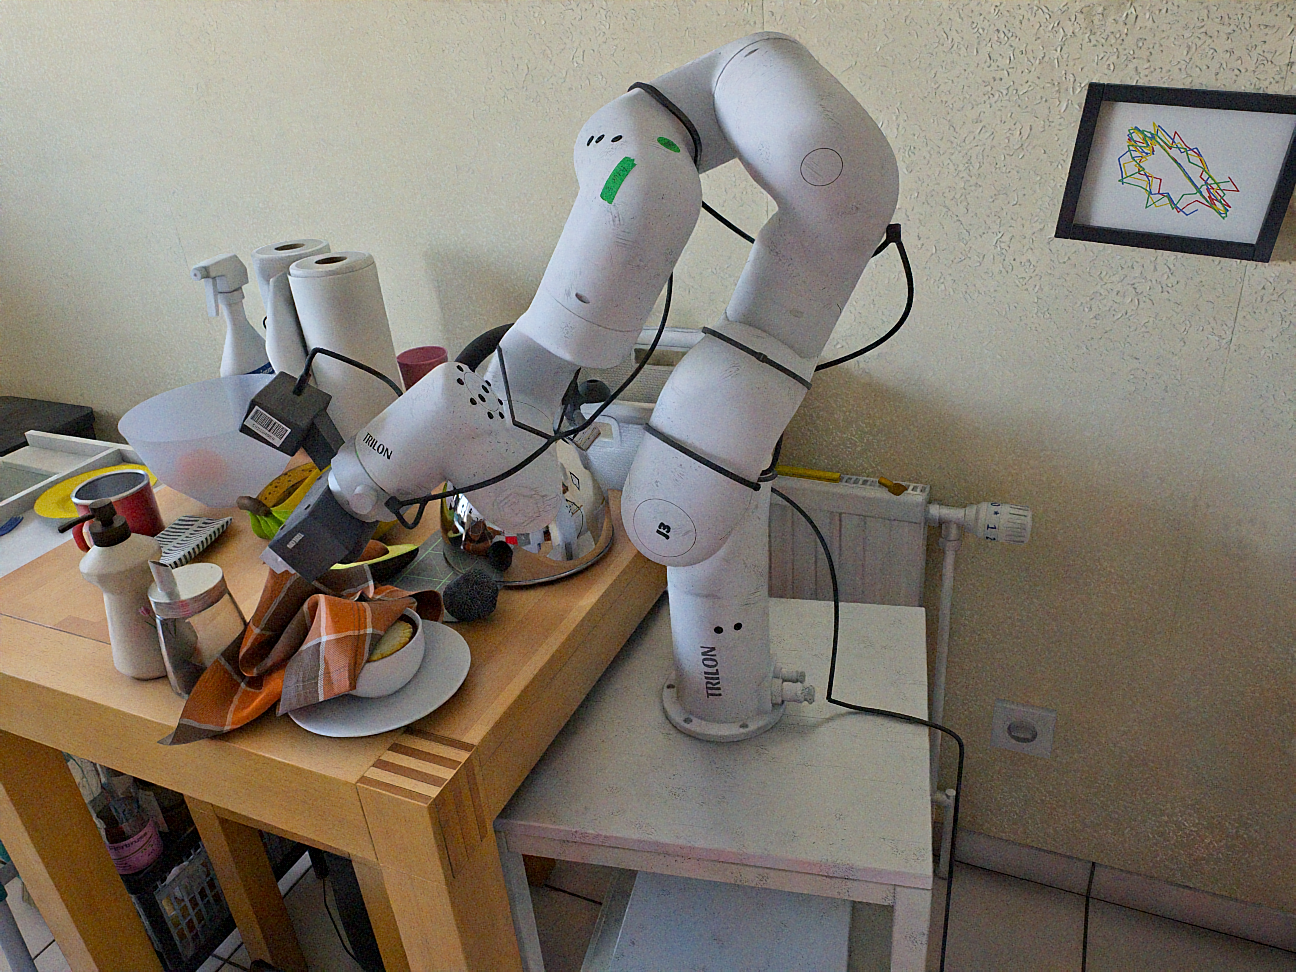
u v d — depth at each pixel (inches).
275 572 33.04
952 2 40.24
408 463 29.64
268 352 49.80
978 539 50.77
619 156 25.51
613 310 27.17
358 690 32.18
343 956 58.53
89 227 68.39
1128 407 44.63
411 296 59.17
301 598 33.59
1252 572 45.67
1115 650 50.39
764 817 32.83
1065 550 49.05
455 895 31.05
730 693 35.93
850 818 32.49
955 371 47.23
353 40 52.81
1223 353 41.97
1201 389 42.99
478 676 34.34
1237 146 38.05
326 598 32.75
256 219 61.56
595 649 38.58
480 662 35.06
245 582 41.41
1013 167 42.10
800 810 32.98
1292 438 42.36
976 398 47.41
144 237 66.54
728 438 27.56
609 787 34.64
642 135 26.02
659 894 45.66
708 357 27.31
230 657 33.67
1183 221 39.99
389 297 59.92
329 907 61.84
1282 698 47.83
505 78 50.10
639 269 26.47
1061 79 39.87
